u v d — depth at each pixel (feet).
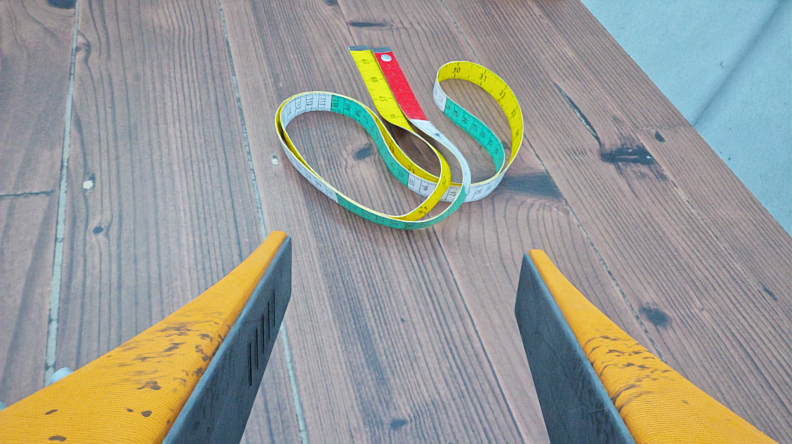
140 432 0.203
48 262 0.663
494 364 0.675
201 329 0.272
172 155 0.803
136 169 0.775
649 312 0.765
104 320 0.629
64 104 0.832
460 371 0.662
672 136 1.038
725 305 0.796
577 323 0.310
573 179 0.914
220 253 0.711
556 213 0.858
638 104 1.087
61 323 0.619
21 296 0.631
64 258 0.670
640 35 3.453
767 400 0.707
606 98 1.082
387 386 0.635
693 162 0.998
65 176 0.748
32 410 0.208
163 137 0.822
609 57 1.182
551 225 0.840
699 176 0.975
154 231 0.715
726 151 4.069
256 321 0.322
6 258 0.657
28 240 0.677
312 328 0.665
